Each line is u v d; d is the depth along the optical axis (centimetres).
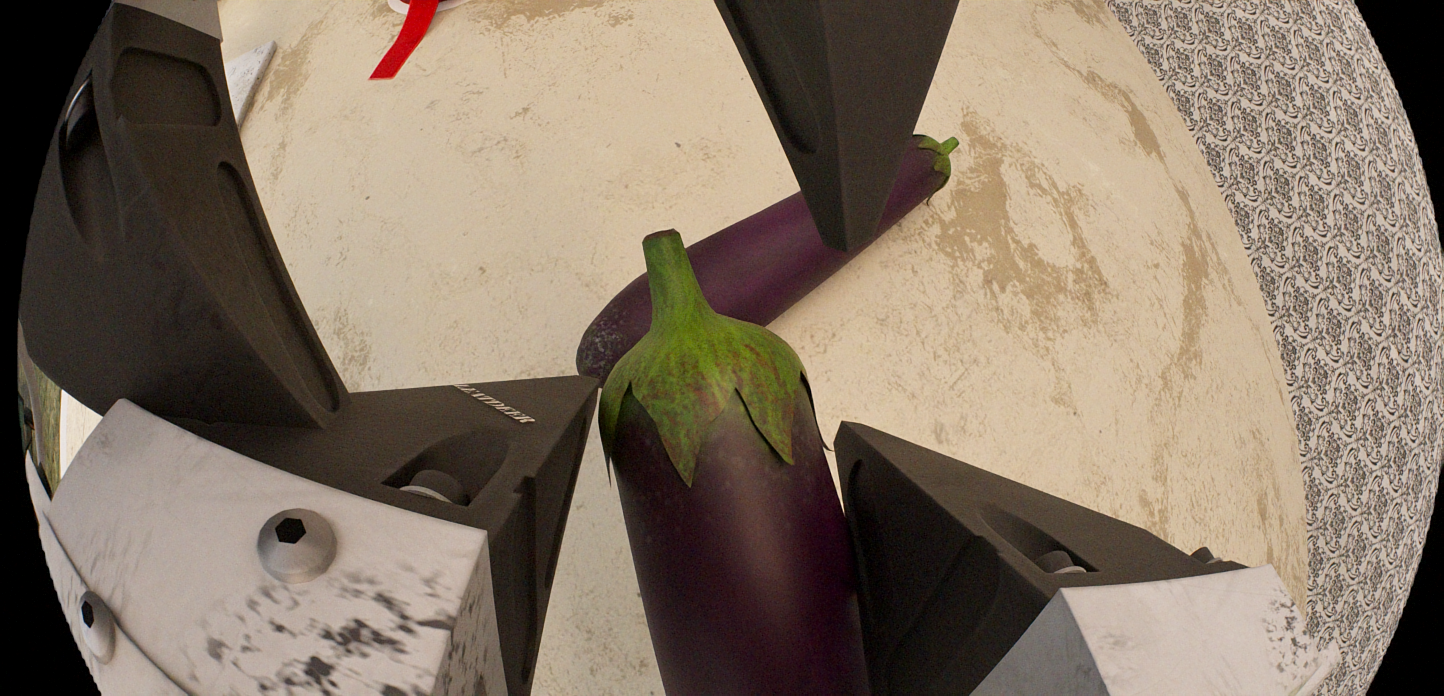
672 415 7.6
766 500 7.6
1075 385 28.7
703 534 7.5
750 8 5.7
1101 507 26.6
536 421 6.6
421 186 27.9
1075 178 33.8
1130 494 27.0
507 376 25.4
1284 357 32.0
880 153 6.1
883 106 5.7
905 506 7.2
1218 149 36.1
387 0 32.8
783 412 8.0
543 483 5.5
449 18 32.4
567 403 7.8
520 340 26.0
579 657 21.9
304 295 25.2
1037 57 37.8
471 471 5.3
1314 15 16.8
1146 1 38.6
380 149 28.4
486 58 31.3
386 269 26.2
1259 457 29.2
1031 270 30.6
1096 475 27.2
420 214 27.4
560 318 26.5
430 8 30.8
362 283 25.8
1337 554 23.1
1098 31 41.7
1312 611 24.7
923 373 27.8
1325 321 26.6
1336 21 13.6
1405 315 15.7
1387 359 18.7
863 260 29.3
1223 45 30.9
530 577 5.7
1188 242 34.1
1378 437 19.7
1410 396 15.1
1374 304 20.1
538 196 28.4
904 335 28.3
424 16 31.0
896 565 7.0
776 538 7.6
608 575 23.2
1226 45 30.6
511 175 28.7
